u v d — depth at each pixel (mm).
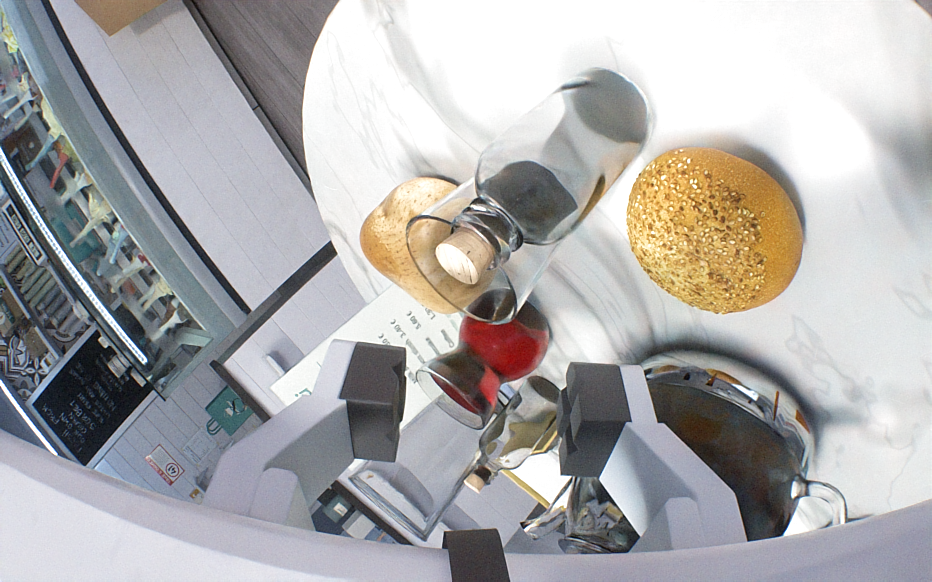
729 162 155
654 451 79
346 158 361
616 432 87
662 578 52
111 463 3471
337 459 90
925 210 114
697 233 163
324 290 2284
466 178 288
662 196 171
